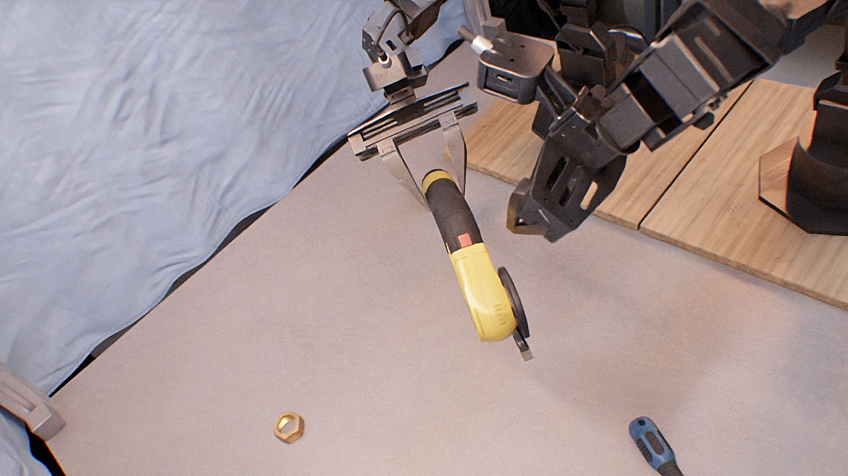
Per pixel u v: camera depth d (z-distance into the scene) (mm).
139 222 1071
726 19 408
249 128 1138
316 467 827
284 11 1135
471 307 582
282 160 1221
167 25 977
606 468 727
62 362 1050
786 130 988
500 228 1031
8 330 966
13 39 844
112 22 935
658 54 399
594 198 470
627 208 966
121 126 982
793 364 752
